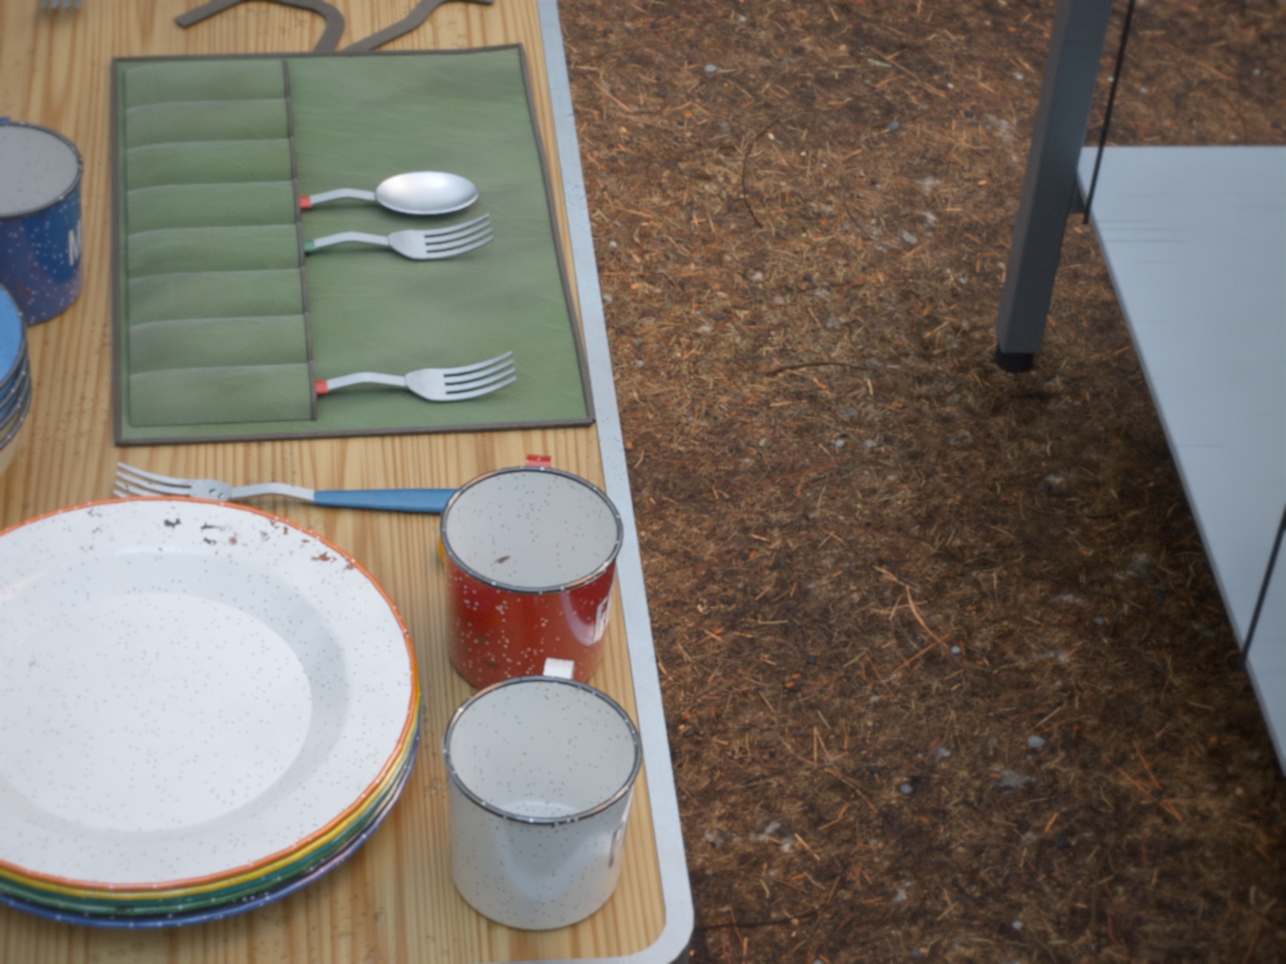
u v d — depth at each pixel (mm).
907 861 2241
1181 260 2454
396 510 1476
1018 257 2610
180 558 1383
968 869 2239
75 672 1338
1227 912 2224
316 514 1469
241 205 1635
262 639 1363
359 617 1355
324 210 1654
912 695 2375
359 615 1356
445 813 1326
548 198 1668
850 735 2337
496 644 1354
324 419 1521
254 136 1694
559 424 1528
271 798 1276
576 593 1335
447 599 1369
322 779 1279
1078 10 2426
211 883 1232
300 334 1552
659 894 1299
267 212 1635
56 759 1298
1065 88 2480
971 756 2328
